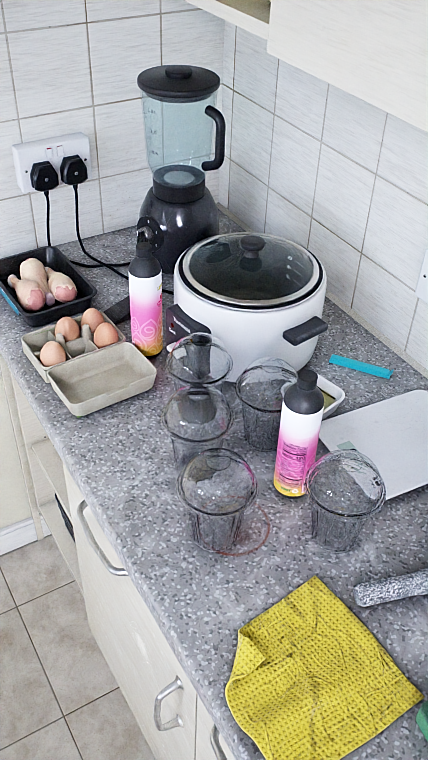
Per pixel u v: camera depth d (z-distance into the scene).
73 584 1.940
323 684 0.797
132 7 1.319
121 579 1.189
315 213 1.369
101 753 1.610
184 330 1.147
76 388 1.177
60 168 1.388
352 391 1.196
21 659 1.773
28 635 1.822
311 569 0.928
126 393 1.147
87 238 1.555
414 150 1.099
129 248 1.527
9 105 1.307
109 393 1.117
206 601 0.889
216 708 0.790
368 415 1.127
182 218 1.372
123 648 1.377
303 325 1.128
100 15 1.297
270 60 1.340
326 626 0.864
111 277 1.440
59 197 1.466
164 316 1.343
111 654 1.524
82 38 1.305
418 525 0.987
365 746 0.762
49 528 1.878
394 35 0.639
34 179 1.355
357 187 1.240
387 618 0.878
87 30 1.301
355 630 0.859
